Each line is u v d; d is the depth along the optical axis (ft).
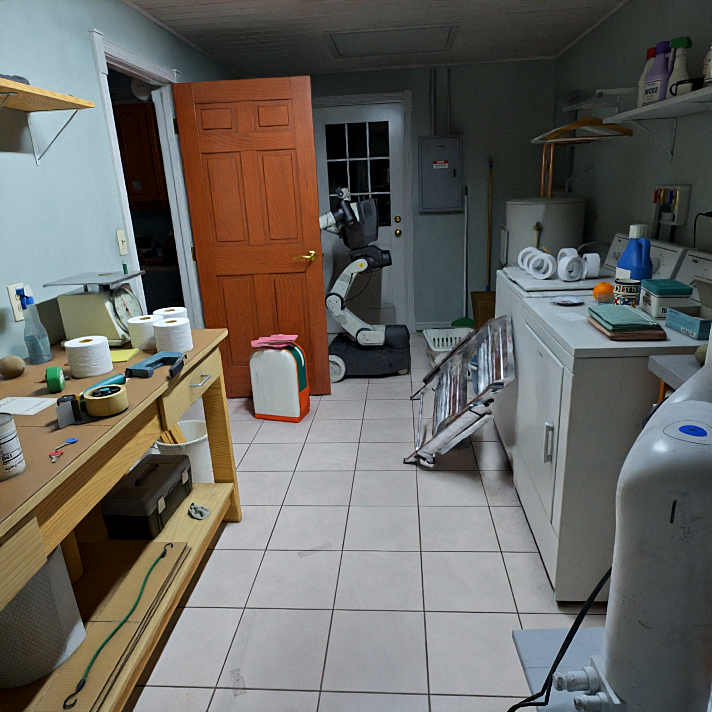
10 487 3.391
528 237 11.549
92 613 5.156
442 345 15.452
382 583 6.403
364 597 6.200
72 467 3.701
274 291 11.485
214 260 11.268
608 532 5.567
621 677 1.674
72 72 7.164
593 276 7.726
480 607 5.976
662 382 4.785
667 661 1.554
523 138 14.887
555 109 14.422
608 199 10.880
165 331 5.916
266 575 6.627
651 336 5.069
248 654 5.516
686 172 7.898
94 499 4.124
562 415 5.398
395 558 6.817
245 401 12.078
